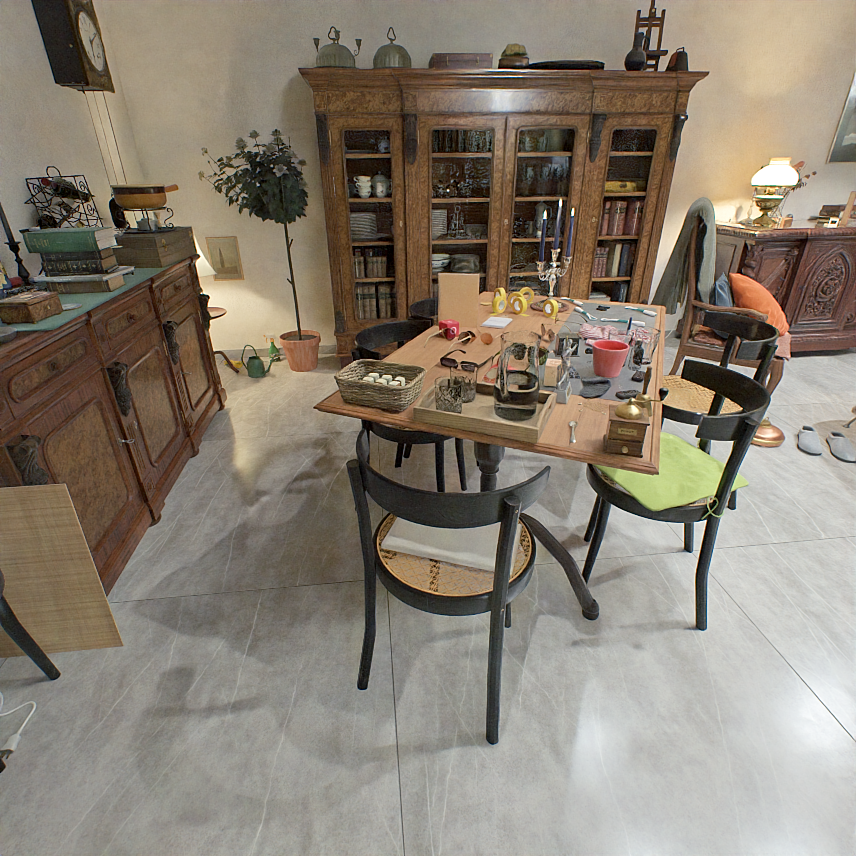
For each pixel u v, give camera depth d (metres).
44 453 1.465
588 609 1.660
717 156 3.784
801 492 2.322
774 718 1.375
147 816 1.180
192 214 3.563
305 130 3.408
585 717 1.382
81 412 1.657
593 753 1.297
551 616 1.695
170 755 1.303
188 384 2.660
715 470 1.598
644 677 1.489
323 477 2.475
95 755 1.305
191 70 3.190
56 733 1.357
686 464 1.630
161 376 2.327
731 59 3.502
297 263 3.793
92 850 1.122
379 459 2.624
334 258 3.367
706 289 2.842
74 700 1.441
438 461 2.029
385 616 1.701
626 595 1.774
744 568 1.888
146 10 3.033
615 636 1.620
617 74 3.000
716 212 3.975
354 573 1.884
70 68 2.459
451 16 3.214
